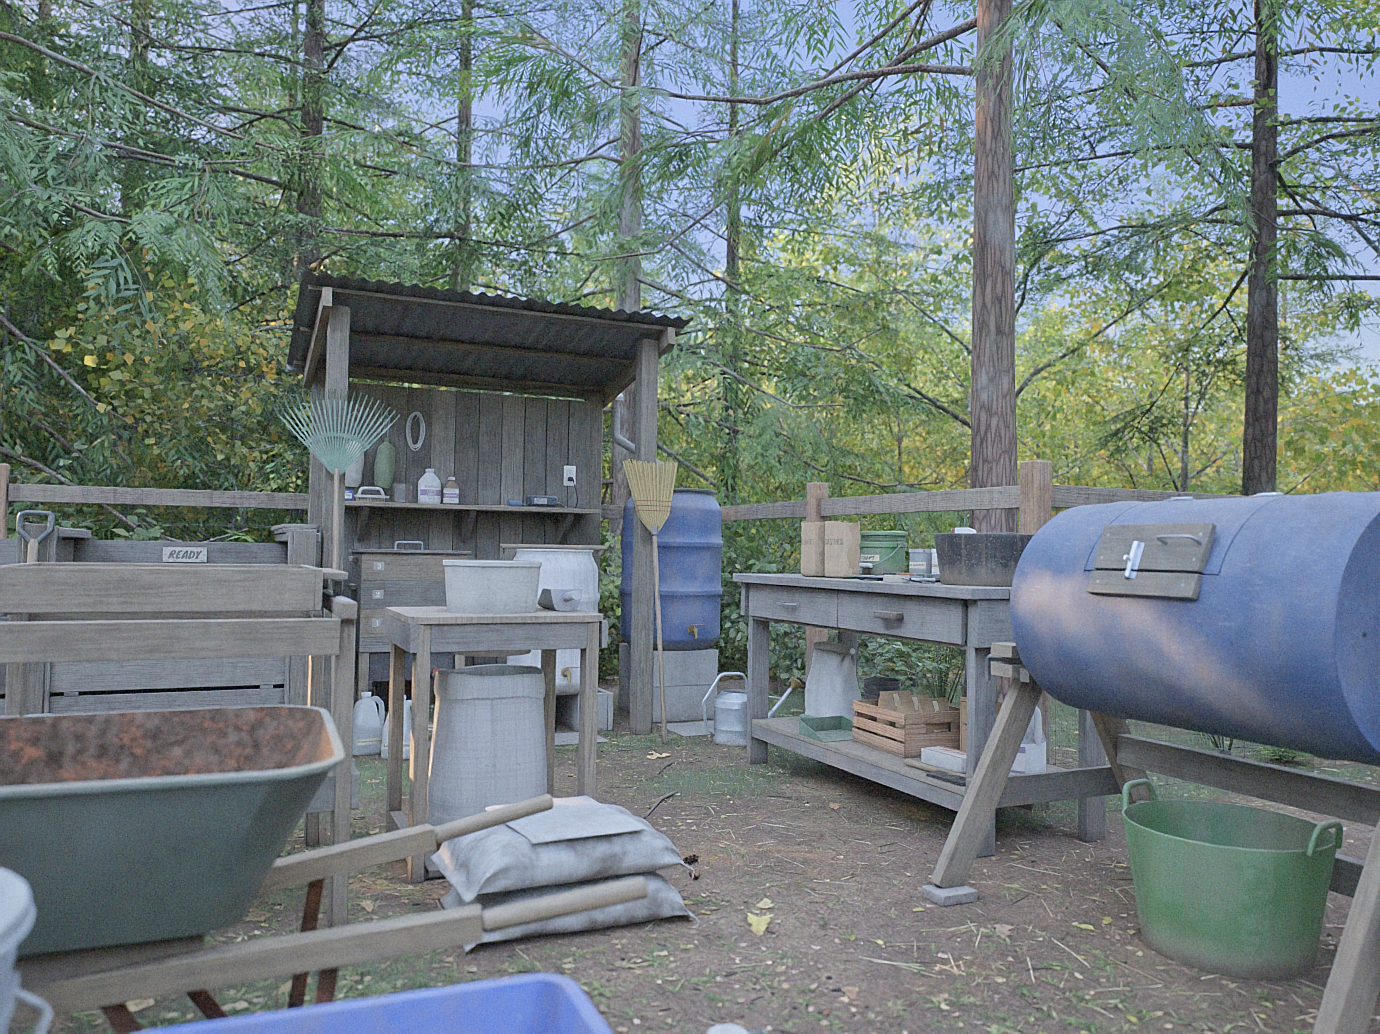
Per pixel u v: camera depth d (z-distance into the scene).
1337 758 2.139
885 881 2.906
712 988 2.175
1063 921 2.611
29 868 1.365
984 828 2.820
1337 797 2.388
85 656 2.197
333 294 4.529
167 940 1.505
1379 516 2.026
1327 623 1.964
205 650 2.295
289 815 1.494
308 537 4.387
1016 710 2.876
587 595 5.198
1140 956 2.390
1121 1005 2.126
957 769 3.451
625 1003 2.096
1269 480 7.326
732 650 7.713
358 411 5.382
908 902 2.734
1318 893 2.273
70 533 4.361
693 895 2.760
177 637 2.272
